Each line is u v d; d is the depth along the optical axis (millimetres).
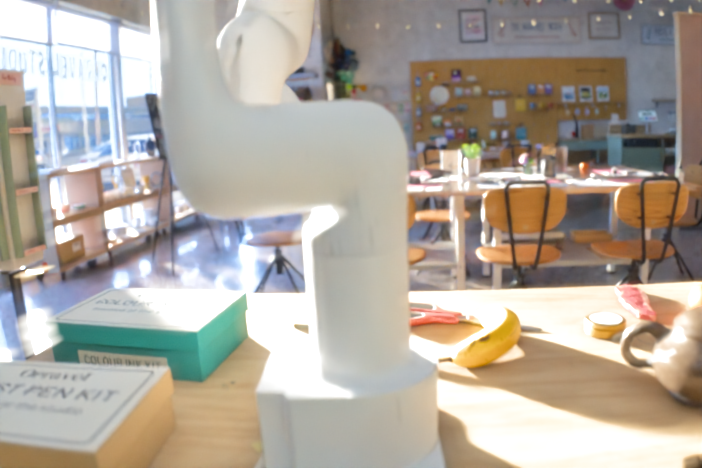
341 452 400
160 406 458
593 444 426
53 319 625
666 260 4095
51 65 4955
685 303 732
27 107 1773
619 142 6684
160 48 367
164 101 363
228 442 469
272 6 530
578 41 8625
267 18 533
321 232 402
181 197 10865
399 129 407
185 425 499
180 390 573
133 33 6450
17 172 1756
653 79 8583
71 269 4885
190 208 7584
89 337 609
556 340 651
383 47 9085
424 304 786
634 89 8663
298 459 403
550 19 8618
